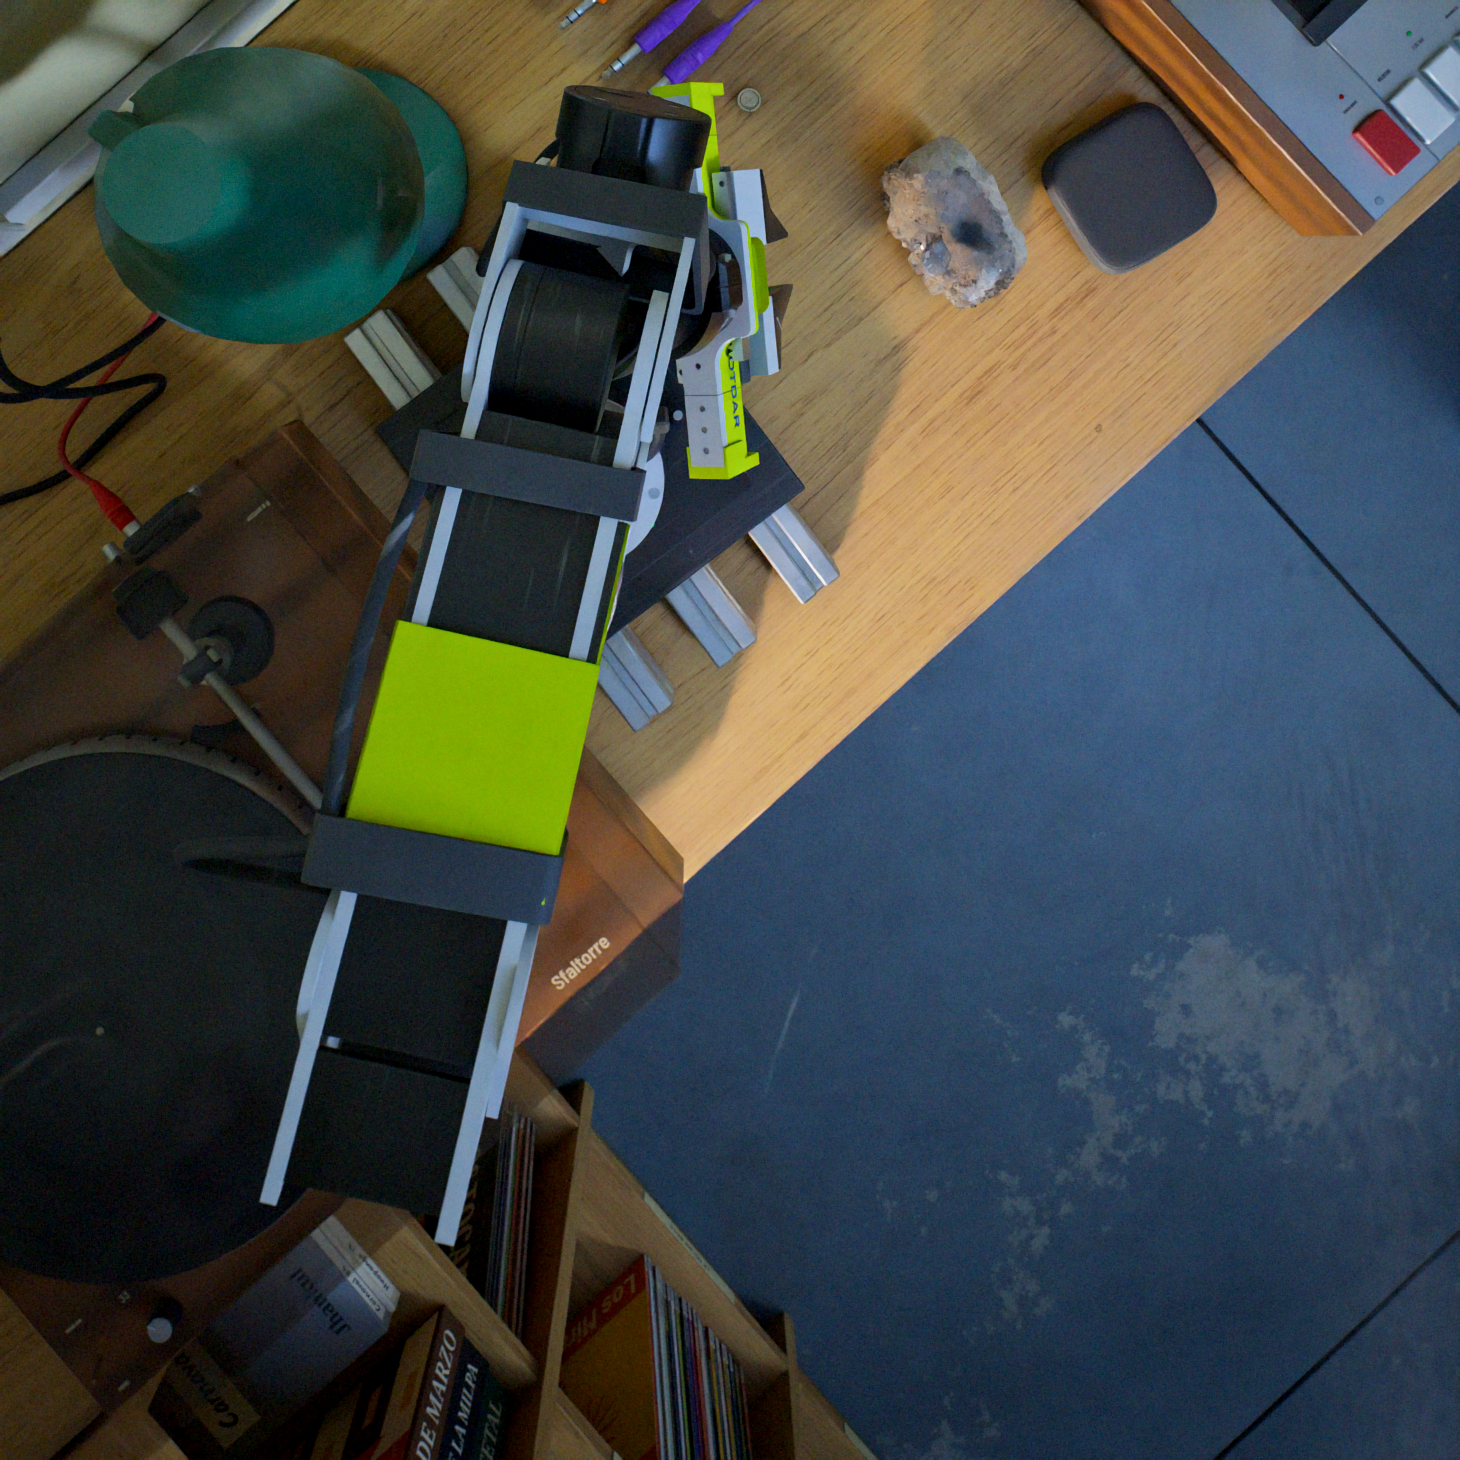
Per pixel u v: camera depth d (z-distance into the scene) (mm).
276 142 532
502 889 435
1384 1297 1640
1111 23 853
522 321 479
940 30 875
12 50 657
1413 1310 1640
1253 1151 1647
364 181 565
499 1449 1160
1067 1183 1645
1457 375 1684
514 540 469
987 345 867
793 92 873
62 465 863
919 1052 1651
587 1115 1593
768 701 858
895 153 872
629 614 823
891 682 859
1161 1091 1649
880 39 875
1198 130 873
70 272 868
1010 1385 1635
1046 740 1666
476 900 434
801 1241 1642
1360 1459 1633
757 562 862
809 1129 1647
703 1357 1506
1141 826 1662
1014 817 1662
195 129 496
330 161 551
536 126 872
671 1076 1649
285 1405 1180
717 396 639
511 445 477
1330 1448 1633
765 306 640
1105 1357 1637
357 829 434
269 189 522
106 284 868
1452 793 1664
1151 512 1677
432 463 465
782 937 1656
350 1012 428
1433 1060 1652
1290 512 1677
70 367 866
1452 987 1655
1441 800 1664
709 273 546
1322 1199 1645
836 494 863
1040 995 1654
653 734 857
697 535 825
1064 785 1664
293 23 875
